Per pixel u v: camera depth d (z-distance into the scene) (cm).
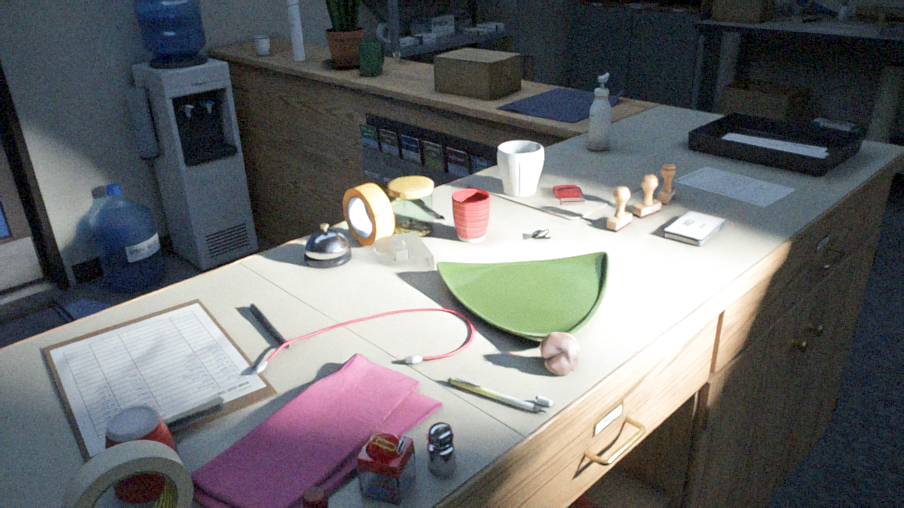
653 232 131.5
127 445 66.1
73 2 291.7
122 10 305.8
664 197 142.6
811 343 164.2
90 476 63.2
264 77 312.2
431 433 74.7
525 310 105.8
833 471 205.1
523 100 224.6
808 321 156.6
